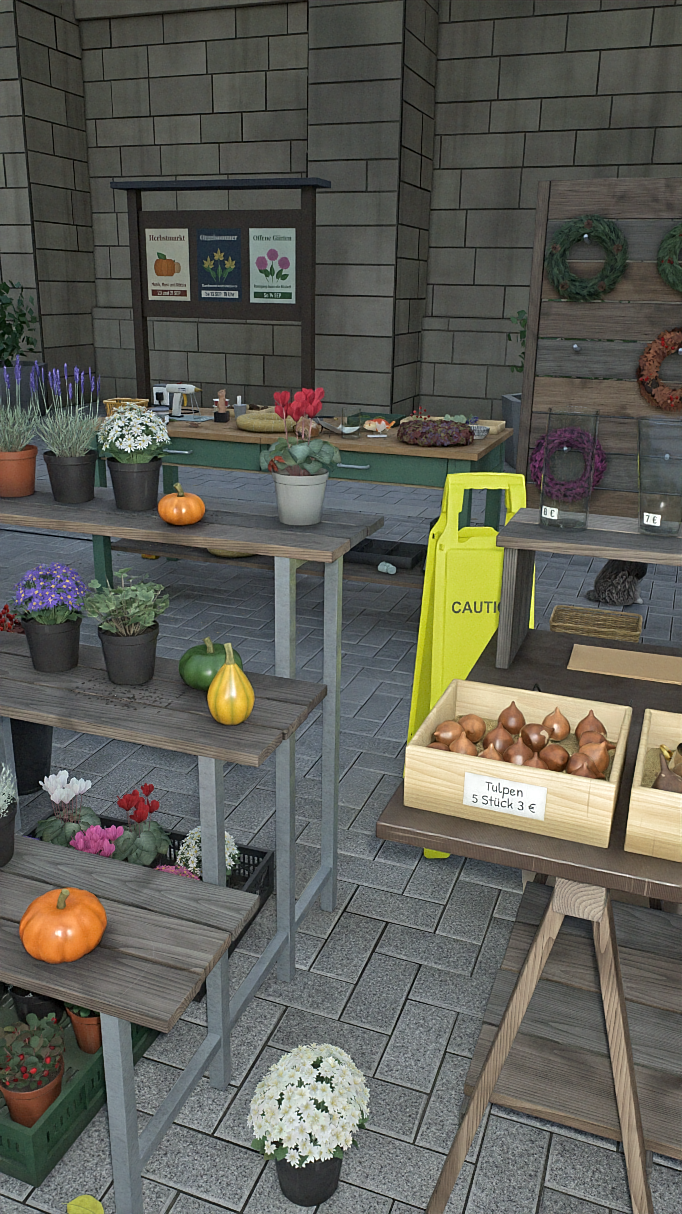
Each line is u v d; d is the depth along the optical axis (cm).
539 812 112.9
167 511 175.5
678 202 341.1
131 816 214.0
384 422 386.3
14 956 136.9
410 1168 155.9
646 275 351.9
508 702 134.7
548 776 111.1
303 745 298.3
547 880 206.2
